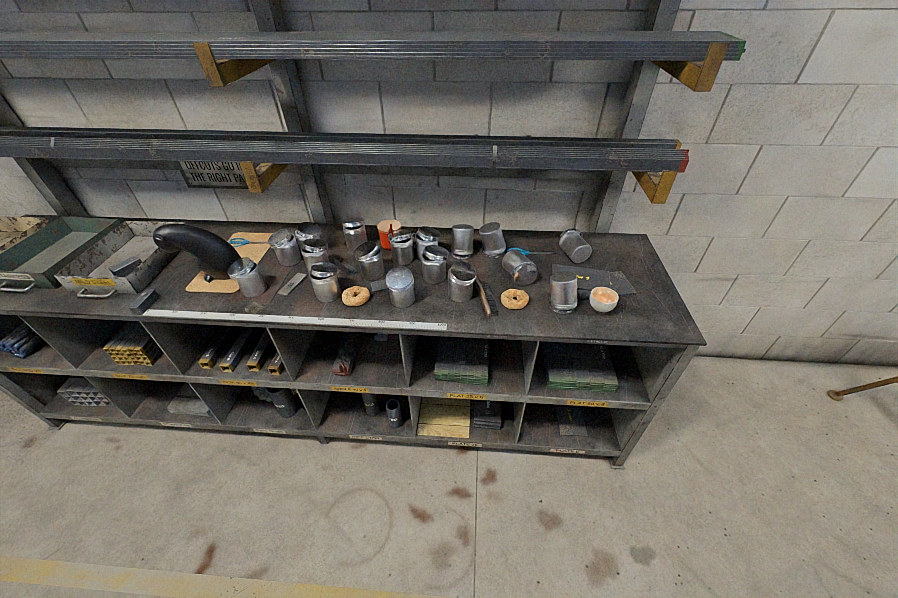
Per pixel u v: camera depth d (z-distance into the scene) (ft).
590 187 5.200
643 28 3.995
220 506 5.398
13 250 4.750
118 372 5.049
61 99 4.944
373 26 4.162
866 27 3.855
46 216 5.762
